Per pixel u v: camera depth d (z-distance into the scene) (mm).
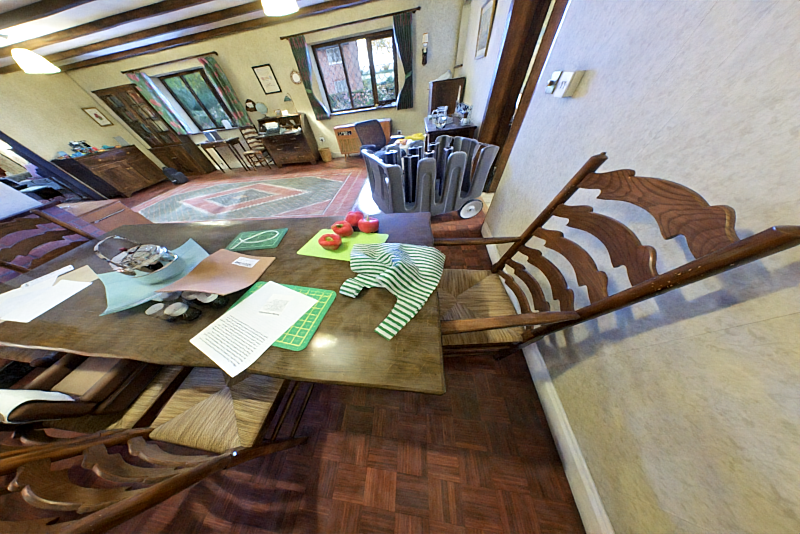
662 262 475
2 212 1240
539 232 686
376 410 936
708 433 390
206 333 546
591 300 493
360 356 451
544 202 944
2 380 1224
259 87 3709
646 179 417
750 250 273
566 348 768
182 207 3351
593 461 635
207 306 625
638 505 504
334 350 469
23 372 1290
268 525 719
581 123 739
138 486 838
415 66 3285
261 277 699
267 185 3701
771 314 326
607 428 593
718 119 393
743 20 367
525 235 734
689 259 427
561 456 749
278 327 532
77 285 793
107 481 861
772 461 319
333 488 768
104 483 857
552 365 843
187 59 3470
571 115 792
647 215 511
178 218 3006
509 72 1573
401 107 3687
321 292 608
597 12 688
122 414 684
